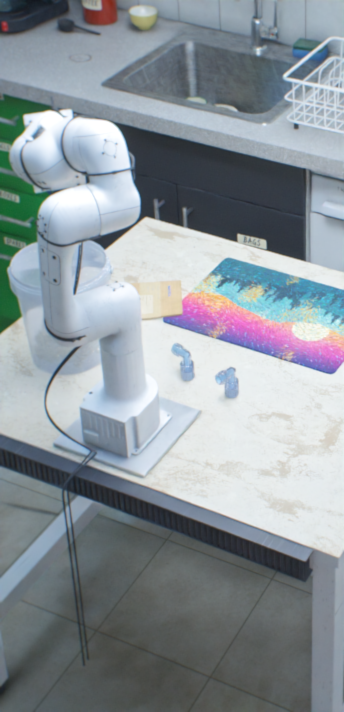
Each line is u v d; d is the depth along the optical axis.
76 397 2.243
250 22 3.412
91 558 2.976
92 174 1.853
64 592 2.879
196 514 1.982
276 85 3.324
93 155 1.841
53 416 2.192
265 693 2.637
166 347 2.390
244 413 2.212
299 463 2.094
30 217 3.356
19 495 3.167
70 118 1.947
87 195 1.842
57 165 1.926
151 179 3.095
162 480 2.048
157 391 2.120
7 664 2.697
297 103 3.038
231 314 2.493
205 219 3.078
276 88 3.328
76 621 2.803
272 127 2.908
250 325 2.459
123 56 3.271
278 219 2.972
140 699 2.619
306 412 2.220
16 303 3.553
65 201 1.823
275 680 2.668
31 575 2.630
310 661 2.714
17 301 3.547
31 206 3.334
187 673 2.680
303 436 2.159
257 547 1.935
